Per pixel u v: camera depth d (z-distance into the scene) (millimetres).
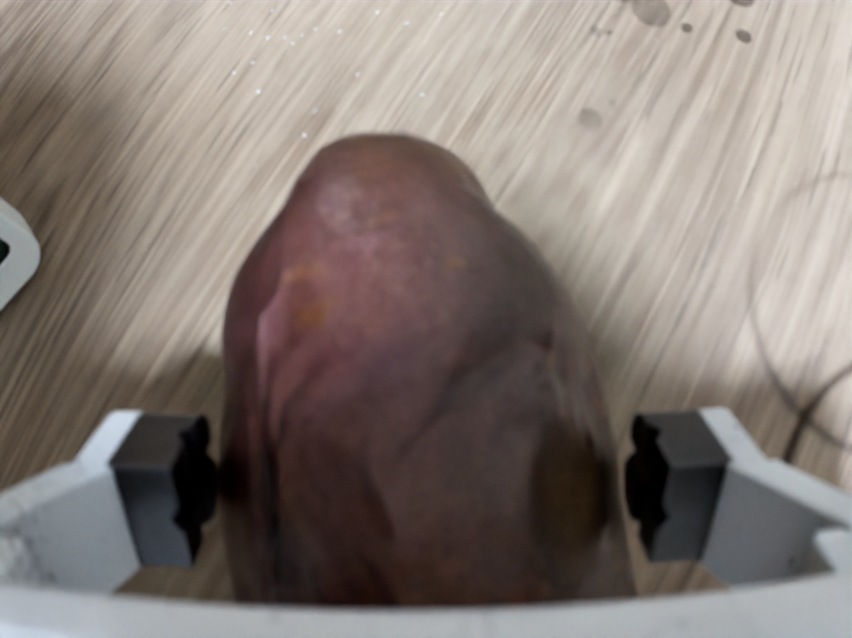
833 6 168
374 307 88
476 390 88
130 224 166
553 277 106
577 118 163
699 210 153
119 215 167
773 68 163
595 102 164
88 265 164
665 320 146
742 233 150
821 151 154
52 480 78
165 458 85
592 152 160
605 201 155
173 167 170
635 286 149
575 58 168
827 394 137
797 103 159
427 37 174
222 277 159
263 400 89
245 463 90
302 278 91
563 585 89
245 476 90
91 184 171
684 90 163
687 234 151
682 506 87
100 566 82
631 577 104
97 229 167
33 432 152
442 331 88
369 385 86
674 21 170
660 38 168
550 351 96
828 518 71
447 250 93
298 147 167
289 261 92
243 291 101
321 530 83
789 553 77
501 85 167
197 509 93
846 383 137
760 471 82
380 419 84
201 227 163
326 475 84
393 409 84
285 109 171
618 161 158
